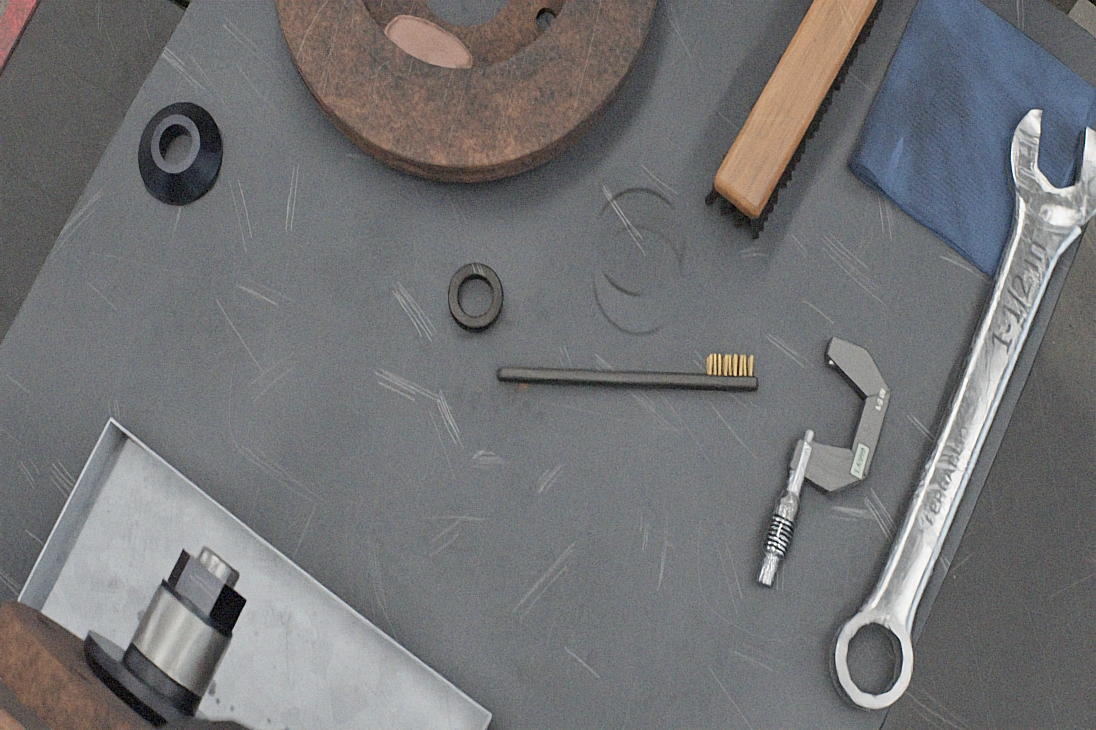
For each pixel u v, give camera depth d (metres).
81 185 1.748
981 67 1.086
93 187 1.062
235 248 1.054
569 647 1.005
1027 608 1.794
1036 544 1.809
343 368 1.039
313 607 1.005
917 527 1.007
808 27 1.023
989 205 1.067
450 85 1.025
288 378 1.037
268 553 1.012
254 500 1.020
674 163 1.072
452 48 1.078
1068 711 1.769
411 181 1.066
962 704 1.770
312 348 1.041
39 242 1.733
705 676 1.003
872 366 1.035
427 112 1.022
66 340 1.039
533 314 1.049
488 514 1.021
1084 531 1.813
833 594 1.015
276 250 1.055
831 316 1.052
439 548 1.016
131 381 1.035
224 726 0.459
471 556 1.016
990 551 1.807
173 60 1.082
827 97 1.062
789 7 1.098
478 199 1.064
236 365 1.038
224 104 1.075
